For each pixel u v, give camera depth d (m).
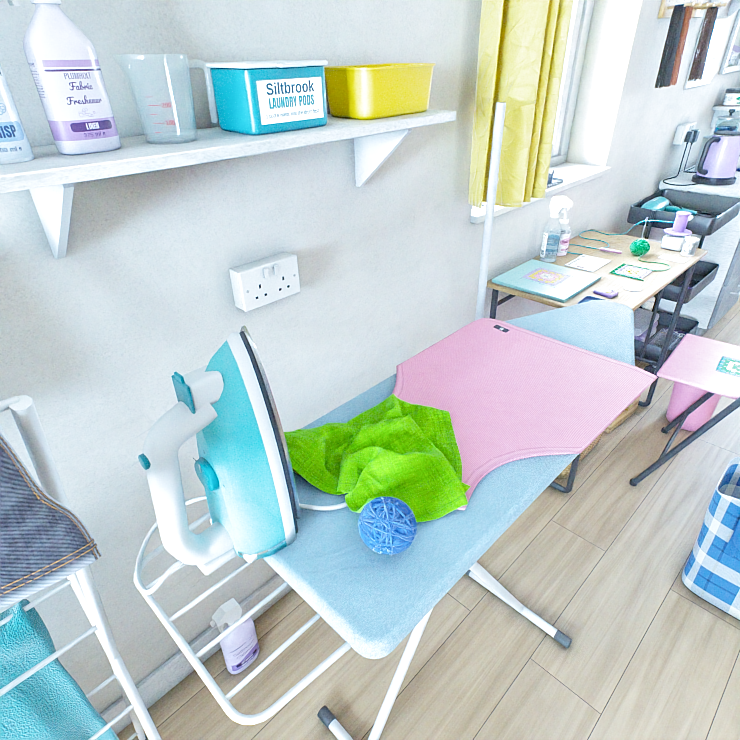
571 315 1.206
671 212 2.247
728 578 1.465
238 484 0.588
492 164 1.270
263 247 1.100
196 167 0.939
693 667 1.394
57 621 1.070
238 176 1.003
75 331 0.890
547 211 1.952
